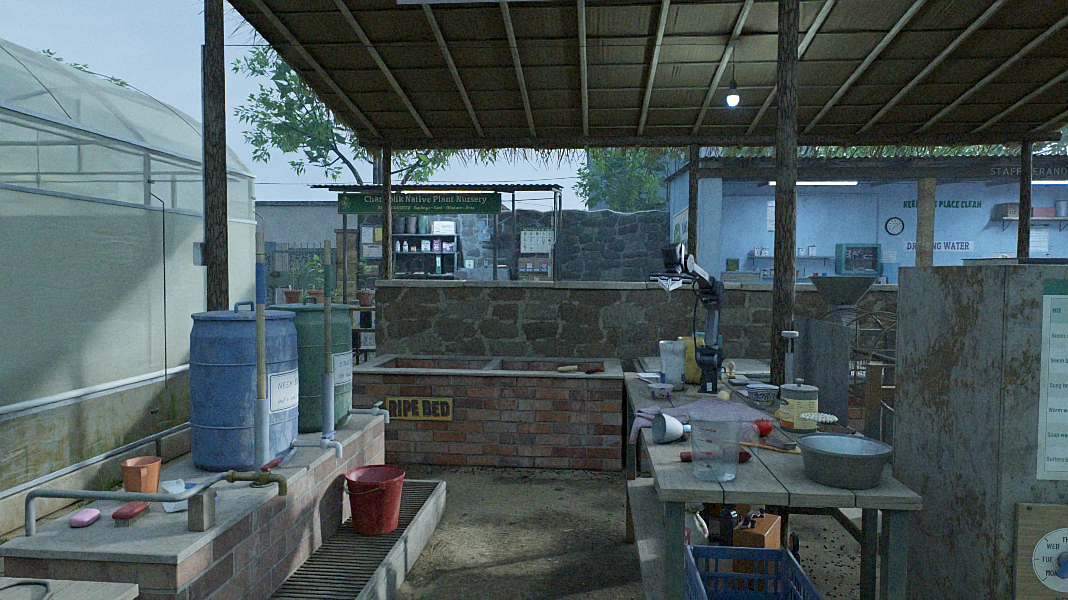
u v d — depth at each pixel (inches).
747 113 187.83
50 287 135.23
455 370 171.52
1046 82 163.83
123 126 160.58
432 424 170.62
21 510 127.91
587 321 201.43
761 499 57.01
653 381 114.04
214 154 112.04
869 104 179.85
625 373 122.80
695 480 59.87
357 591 90.81
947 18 136.63
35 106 133.51
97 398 148.86
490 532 127.83
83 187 144.05
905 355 71.81
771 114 187.87
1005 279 54.61
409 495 129.59
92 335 146.84
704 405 93.05
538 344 203.35
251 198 215.16
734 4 133.95
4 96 126.56
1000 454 55.01
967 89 169.56
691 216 199.76
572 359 194.65
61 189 138.13
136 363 161.20
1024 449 54.66
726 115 190.11
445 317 205.55
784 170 104.36
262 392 89.64
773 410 90.71
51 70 154.29
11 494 127.01
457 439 170.29
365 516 109.08
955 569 61.56
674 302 199.34
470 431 170.10
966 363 60.14
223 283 113.42
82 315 143.86
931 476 66.07
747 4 130.62
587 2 134.52
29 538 71.85
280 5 137.50
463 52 156.00
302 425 118.32
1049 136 190.64
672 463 65.15
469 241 426.81
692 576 71.71
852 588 105.43
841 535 127.88
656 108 184.16
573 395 167.21
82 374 144.10
